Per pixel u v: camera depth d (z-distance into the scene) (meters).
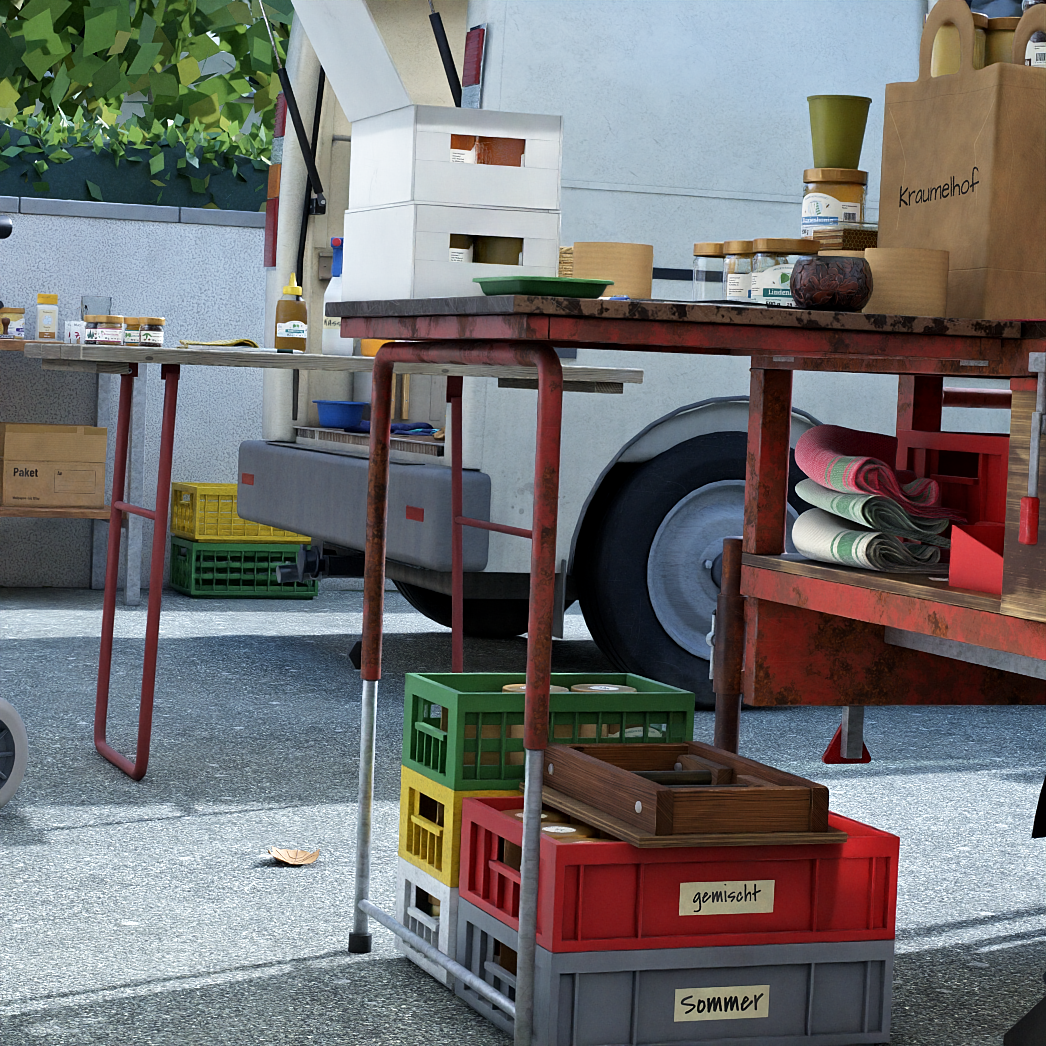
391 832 4.120
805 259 2.806
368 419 7.009
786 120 5.750
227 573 8.061
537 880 2.714
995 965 3.344
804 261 2.806
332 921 3.440
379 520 3.231
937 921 3.606
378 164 3.109
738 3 5.723
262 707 5.553
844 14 5.811
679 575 5.767
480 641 7.108
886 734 5.542
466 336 2.803
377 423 3.224
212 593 8.042
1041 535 2.737
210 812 4.233
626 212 5.620
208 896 3.567
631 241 5.627
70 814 4.160
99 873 3.695
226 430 8.381
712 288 5.699
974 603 2.903
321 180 7.088
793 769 4.979
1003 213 2.901
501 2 5.533
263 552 8.097
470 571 5.577
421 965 3.149
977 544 2.972
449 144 2.994
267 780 4.582
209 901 3.535
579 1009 2.756
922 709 6.005
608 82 5.607
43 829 4.018
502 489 5.587
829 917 2.850
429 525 5.554
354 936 3.259
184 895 3.567
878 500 3.232
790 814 2.796
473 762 3.162
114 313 8.233
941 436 3.353
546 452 2.682
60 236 8.159
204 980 3.082
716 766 2.992
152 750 4.877
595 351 5.620
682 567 5.767
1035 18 3.051
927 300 2.863
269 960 3.200
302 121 6.955
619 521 5.690
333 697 5.771
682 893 2.787
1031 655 2.790
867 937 2.858
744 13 5.726
